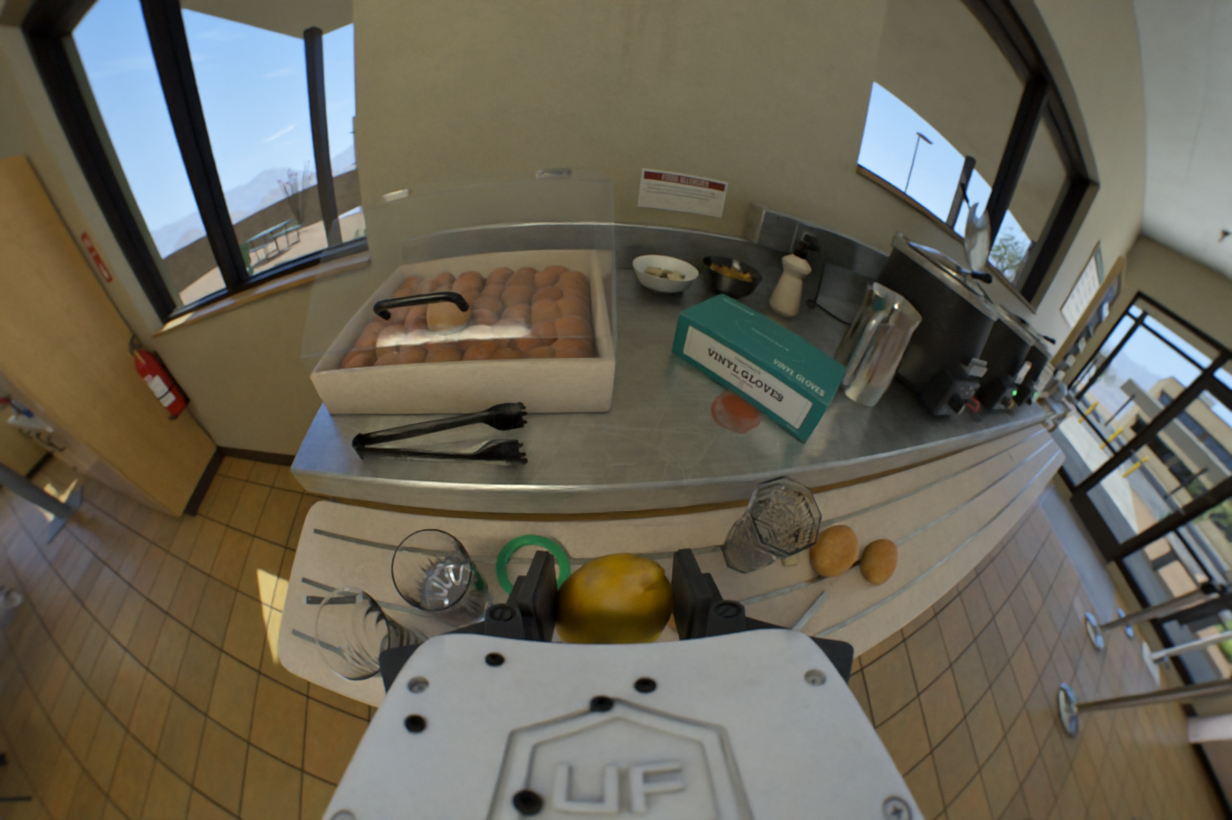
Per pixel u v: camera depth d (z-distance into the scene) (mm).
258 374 759
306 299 645
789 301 633
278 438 1016
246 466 1055
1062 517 1040
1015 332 405
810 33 305
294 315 664
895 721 531
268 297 587
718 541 371
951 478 444
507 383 369
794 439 412
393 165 486
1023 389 561
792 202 658
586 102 478
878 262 690
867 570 311
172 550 500
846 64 344
